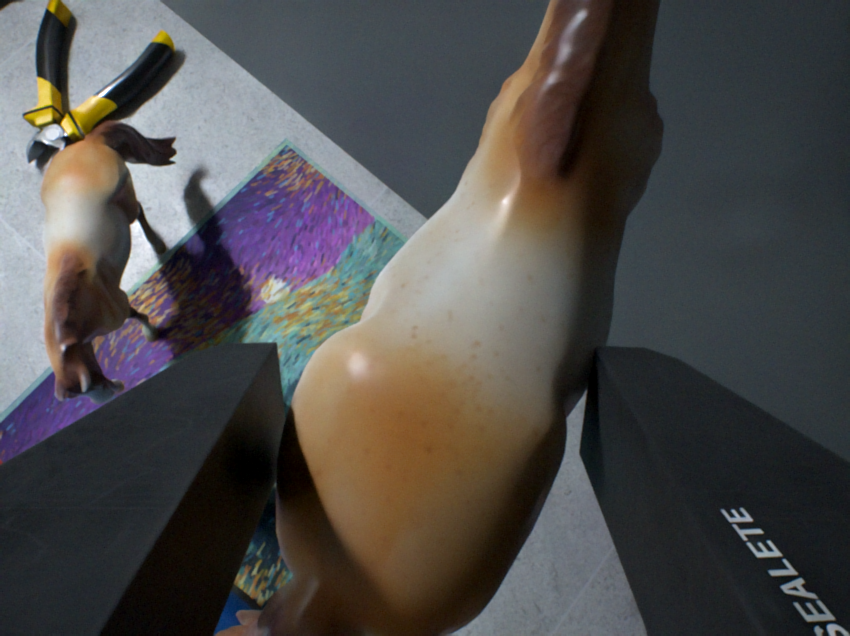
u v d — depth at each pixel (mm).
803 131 191
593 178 107
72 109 476
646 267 321
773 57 179
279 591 106
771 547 63
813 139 191
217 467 81
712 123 214
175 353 452
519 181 106
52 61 490
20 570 59
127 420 86
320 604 94
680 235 279
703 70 199
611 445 98
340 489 93
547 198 105
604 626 433
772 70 182
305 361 458
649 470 81
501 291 101
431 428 90
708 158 229
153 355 450
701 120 217
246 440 94
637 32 104
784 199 219
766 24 172
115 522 66
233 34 468
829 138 187
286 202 486
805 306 257
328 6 335
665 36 199
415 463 90
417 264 110
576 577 439
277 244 478
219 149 497
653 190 267
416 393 92
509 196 107
